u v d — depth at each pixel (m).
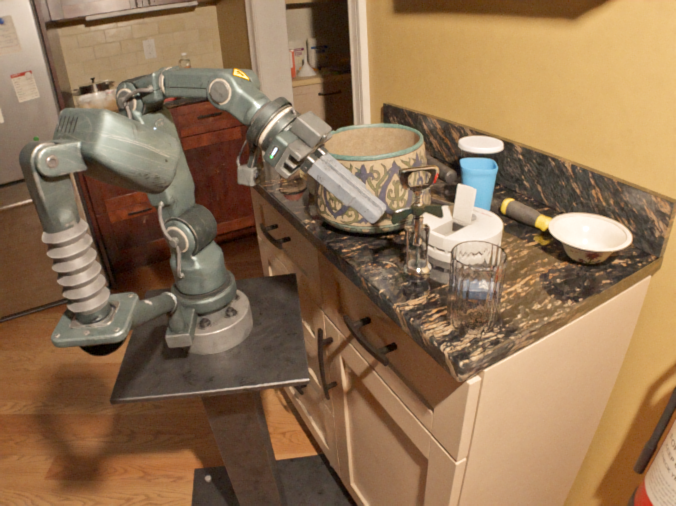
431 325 0.580
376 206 0.560
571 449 0.848
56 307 2.258
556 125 0.822
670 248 0.676
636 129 0.676
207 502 1.284
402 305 0.621
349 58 3.003
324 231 0.825
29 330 2.084
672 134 0.623
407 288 0.656
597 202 0.766
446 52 1.031
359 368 0.860
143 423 1.578
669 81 0.602
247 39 2.265
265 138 0.533
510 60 0.871
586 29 0.698
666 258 0.687
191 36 2.654
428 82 1.124
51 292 2.138
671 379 0.724
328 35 3.069
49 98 1.798
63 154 0.281
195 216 0.727
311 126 0.522
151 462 1.427
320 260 0.886
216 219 2.609
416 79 1.163
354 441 1.047
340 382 0.986
